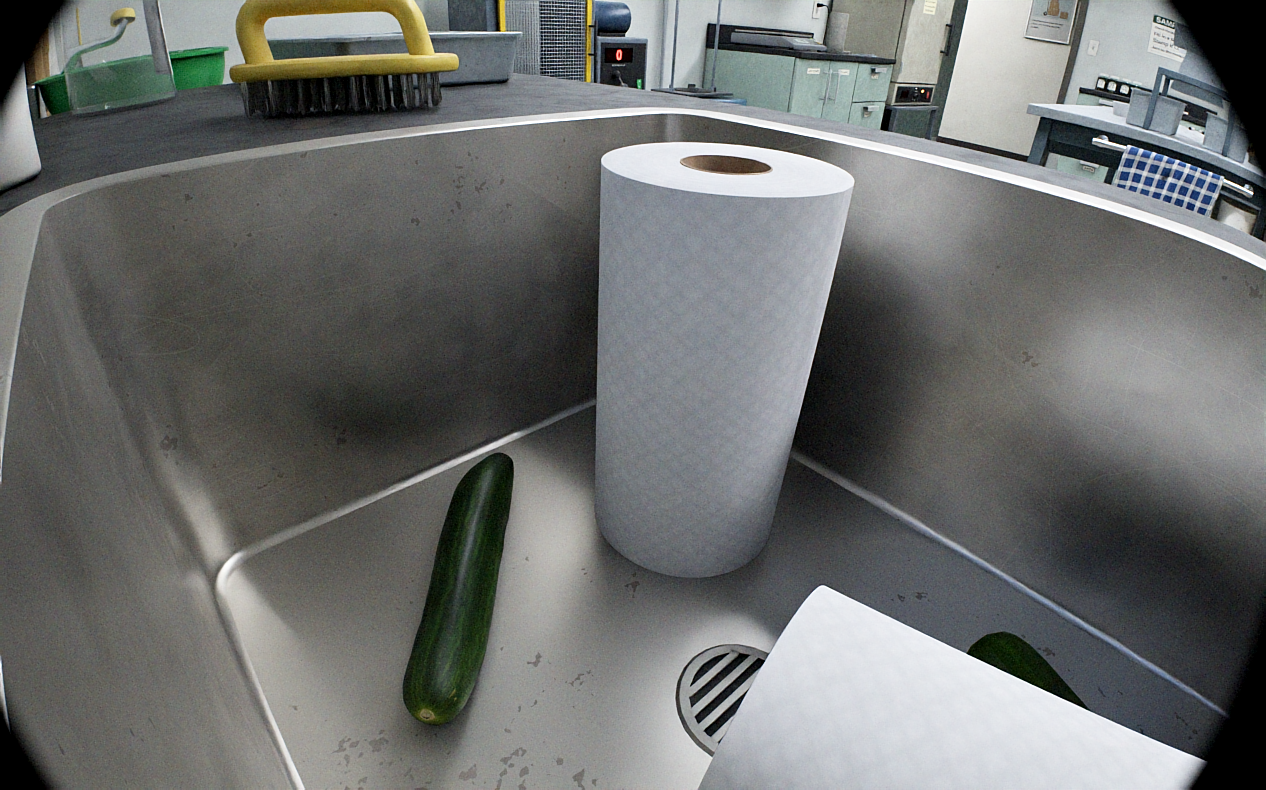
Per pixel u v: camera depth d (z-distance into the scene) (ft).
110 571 0.423
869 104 10.930
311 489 1.251
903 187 1.113
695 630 1.098
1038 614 1.132
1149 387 0.898
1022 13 17.475
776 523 1.340
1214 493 0.857
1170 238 0.806
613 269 0.948
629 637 1.081
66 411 0.482
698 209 0.802
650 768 0.883
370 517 1.309
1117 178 4.824
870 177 1.156
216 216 0.909
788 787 0.531
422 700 0.856
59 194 0.749
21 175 0.841
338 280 1.097
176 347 0.952
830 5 11.878
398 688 0.975
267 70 1.242
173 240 0.880
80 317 0.765
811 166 0.977
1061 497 1.073
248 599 1.103
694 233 0.821
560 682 1.001
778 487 1.182
